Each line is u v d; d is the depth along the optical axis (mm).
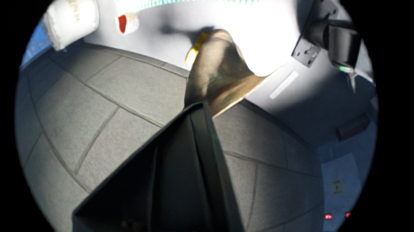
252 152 238
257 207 151
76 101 149
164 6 151
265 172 213
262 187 185
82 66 208
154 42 242
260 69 220
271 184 195
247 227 118
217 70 89
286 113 289
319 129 256
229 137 242
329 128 219
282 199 171
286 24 106
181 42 229
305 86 185
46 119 79
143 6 147
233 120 279
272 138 297
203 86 76
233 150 224
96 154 123
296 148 327
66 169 74
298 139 379
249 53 200
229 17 148
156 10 160
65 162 79
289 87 216
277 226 116
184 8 152
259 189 180
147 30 211
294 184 210
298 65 159
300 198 178
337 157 546
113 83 220
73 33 105
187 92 75
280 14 96
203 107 60
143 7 149
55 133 87
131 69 270
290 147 311
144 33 220
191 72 89
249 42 179
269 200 165
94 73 213
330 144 778
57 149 77
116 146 149
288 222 120
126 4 136
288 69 182
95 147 129
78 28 110
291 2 62
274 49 164
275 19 111
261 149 253
